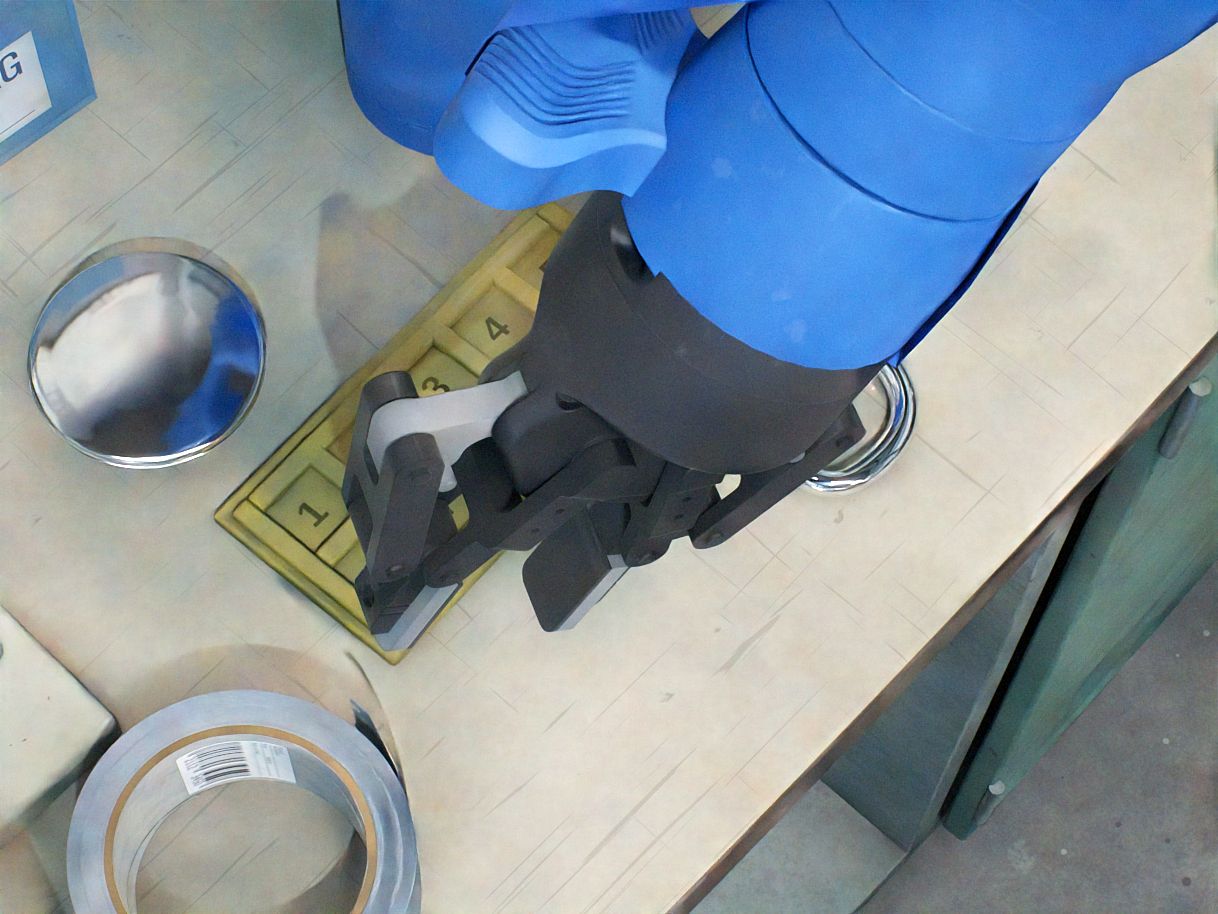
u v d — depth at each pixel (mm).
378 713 853
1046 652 1323
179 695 854
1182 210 949
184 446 861
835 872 1605
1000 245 940
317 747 798
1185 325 926
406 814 789
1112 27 454
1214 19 452
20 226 934
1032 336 923
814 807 1625
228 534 880
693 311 534
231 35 974
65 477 889
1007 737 1438
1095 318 927
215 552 877
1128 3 447
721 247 521
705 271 526
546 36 530
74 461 892
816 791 1629
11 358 909
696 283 529
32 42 902
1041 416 908
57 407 863
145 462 858
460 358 901
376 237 935
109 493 886
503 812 838
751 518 664
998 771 1485
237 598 870
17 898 820
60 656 859
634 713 855
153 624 865
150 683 855
